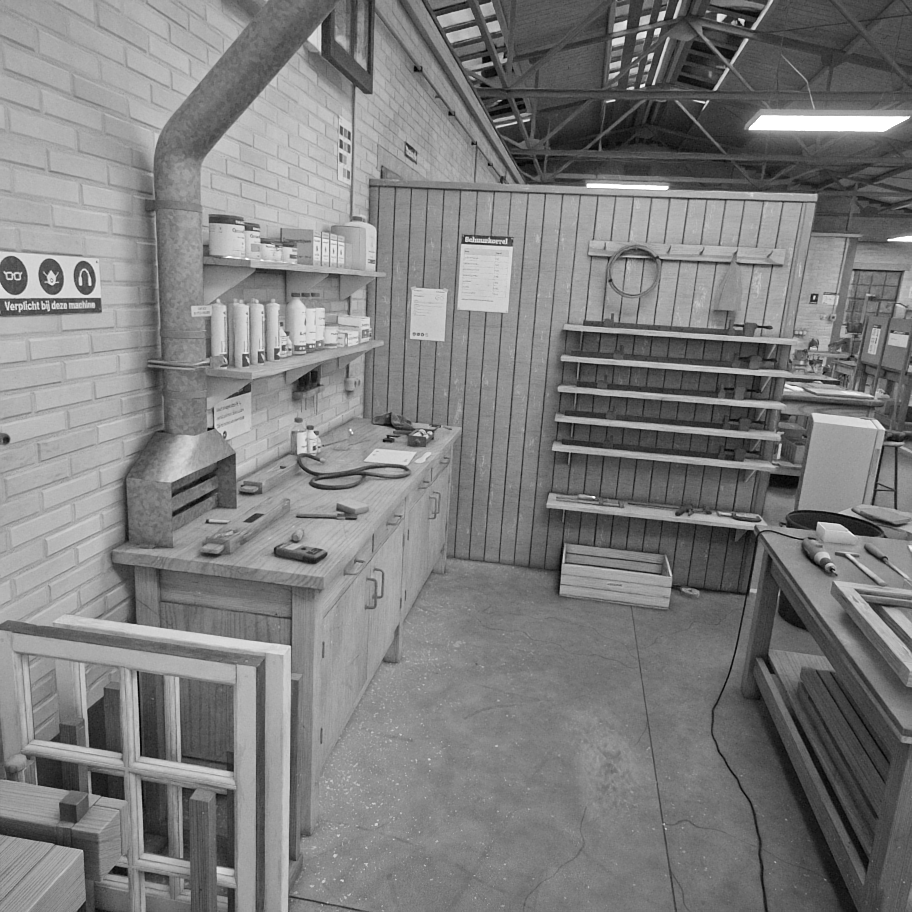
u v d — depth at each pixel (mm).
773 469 3925
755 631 3101
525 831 2320
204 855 1529
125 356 2085
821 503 5405
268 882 1793
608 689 3172
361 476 3021
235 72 1935
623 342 4096
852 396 6439
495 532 4486
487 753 2689
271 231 2944
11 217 1638
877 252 18013
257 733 1511
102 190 1923
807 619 2533
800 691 2789
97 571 2060
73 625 1724
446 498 4155
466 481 4444
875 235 17936
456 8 8893
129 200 2038
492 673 3241
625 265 4006
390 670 3214
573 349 4154
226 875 1620
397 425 4022
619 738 2830
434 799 2436
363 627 2621
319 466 3139
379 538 2721
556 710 2989
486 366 4263
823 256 14812
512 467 4373
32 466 1775
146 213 2119
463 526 4514
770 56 10913
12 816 1084
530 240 4060
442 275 4190
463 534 4526
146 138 2089
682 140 17329
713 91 7178
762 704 3136
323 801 2397
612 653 3489
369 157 4097
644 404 4154
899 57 9725
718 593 4282
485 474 4414
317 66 3252
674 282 3977
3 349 1649
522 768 2619
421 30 4863
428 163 5533
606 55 11103
